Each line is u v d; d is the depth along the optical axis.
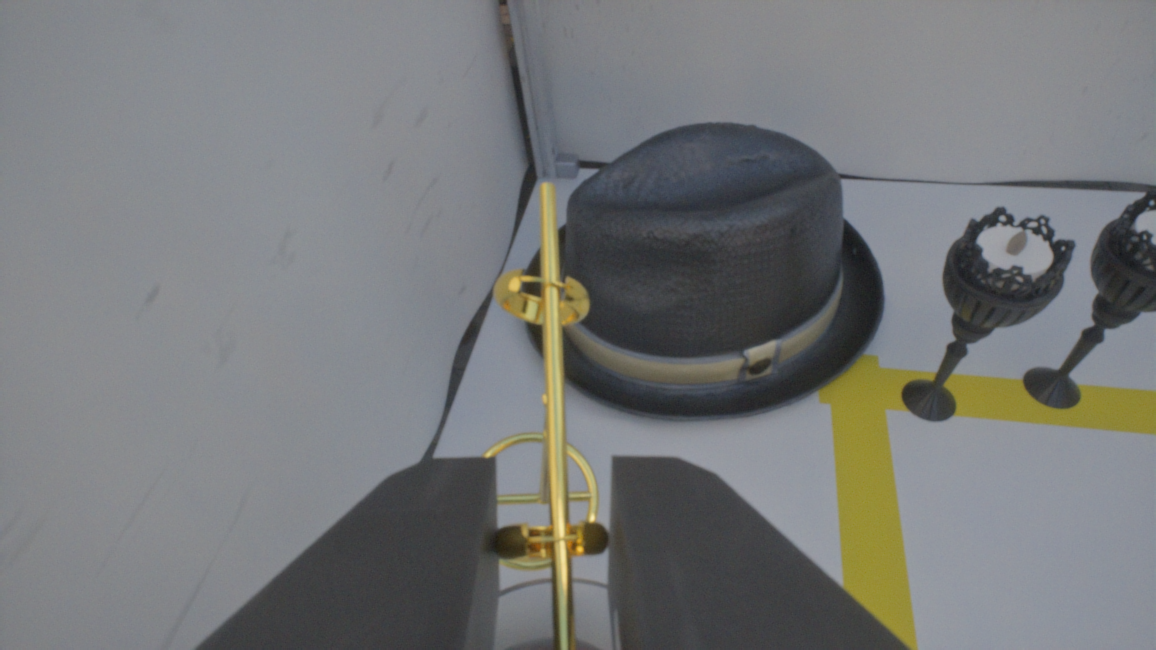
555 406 0.095
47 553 0.179
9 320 0.163
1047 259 0.314
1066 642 0.322
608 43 0.539
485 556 0.080
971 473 0.386
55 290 0.175
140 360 0.204
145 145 0.207
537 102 0.565
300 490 0.300
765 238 0.380
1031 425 0.404
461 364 1.560
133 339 0.201
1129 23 0.454
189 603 0.232
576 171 0.612
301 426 0.303
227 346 0.249
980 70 0.492
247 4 0.237
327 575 0.071
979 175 0.559
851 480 0.390
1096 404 0.410
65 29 0.178
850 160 0.576
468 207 0.467
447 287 0.458
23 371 0.168
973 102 0.511
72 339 0.180
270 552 0.277
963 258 0.325
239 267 0.254
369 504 0.083
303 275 0.290
